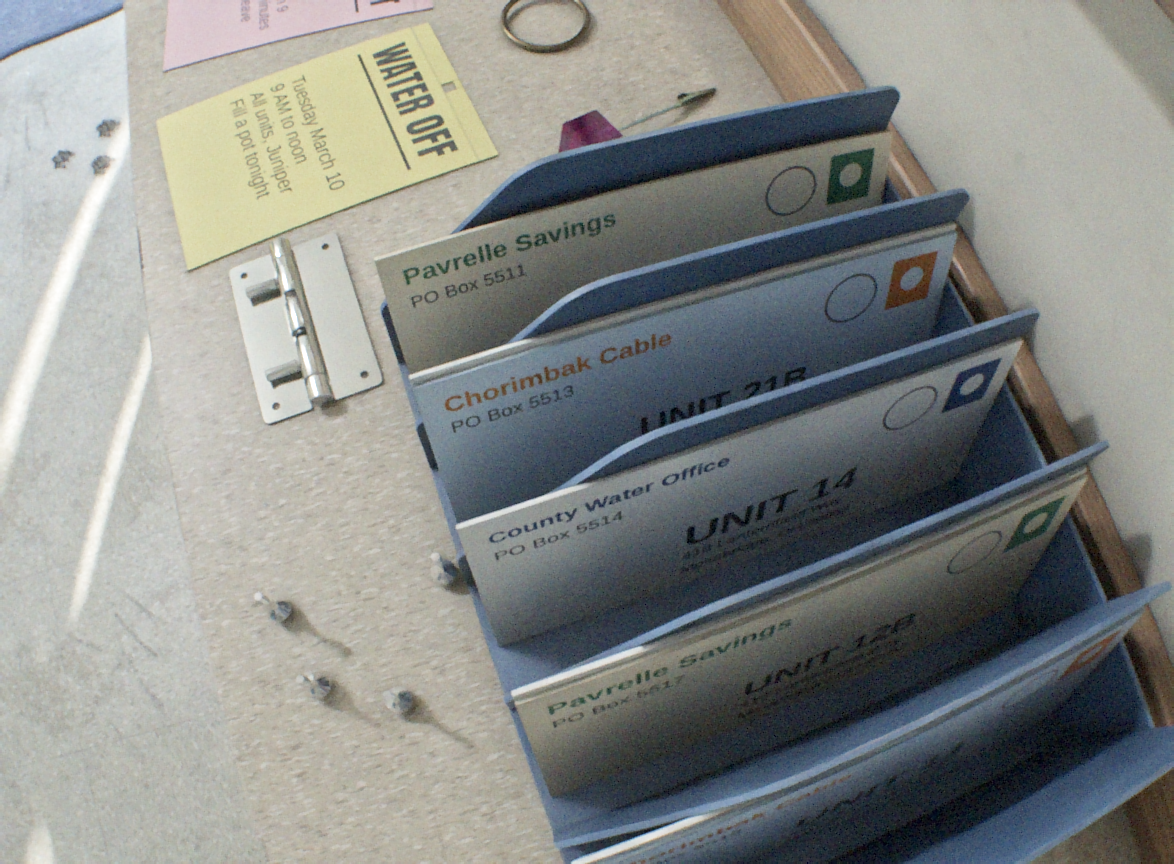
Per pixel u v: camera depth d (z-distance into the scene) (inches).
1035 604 14.24
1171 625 12.56
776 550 15.43
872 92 13.11
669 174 13.72
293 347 16.88
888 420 13.01
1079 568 12.70
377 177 18.37
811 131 13.73
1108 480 13.51
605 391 13.48
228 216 18.02
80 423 52.61
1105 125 10.90
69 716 46.05
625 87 19.47
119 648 47.63
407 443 16.29
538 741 11.80
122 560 49.51
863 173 14.60
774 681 13.16
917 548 11.47
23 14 67.23
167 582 49.13
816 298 13.43
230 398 16.57
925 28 14.21
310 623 15.08
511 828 13.93
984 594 13.91
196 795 44.85
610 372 13.20
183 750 45.72
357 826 13.87
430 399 12.40
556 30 20.15
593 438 14.24
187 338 17.03
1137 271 11.36
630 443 11.05
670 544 13.77
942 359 12.22
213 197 18.22
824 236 12.41
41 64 64.71
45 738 45.49
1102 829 13.73
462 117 19.01
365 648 14.95
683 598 15.11
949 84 14.25
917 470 14.93
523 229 13.35
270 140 18.78
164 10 20.68
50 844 43.25
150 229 18.00
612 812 13.31
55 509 50.53
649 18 20.38
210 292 17.41
